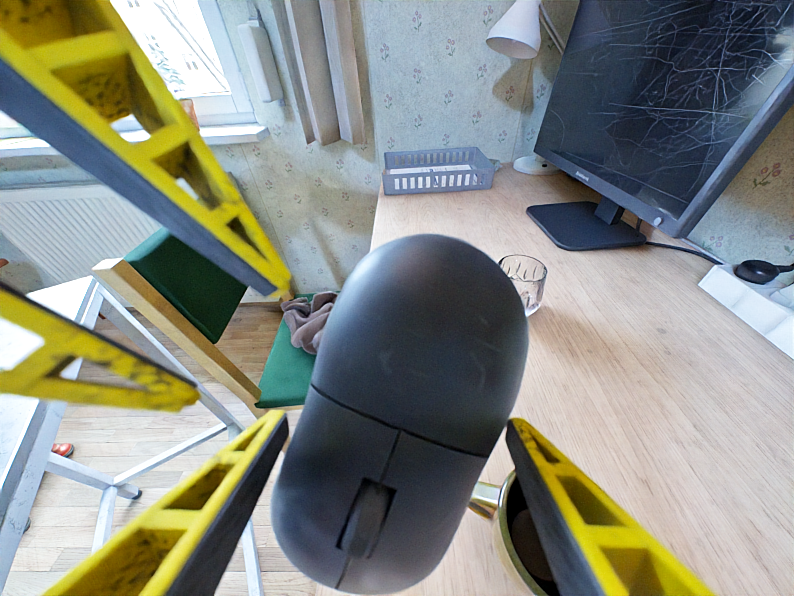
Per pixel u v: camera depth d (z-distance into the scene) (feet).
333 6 2.297
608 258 1.814
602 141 1.716
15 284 5.005
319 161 3.583
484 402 0.227
